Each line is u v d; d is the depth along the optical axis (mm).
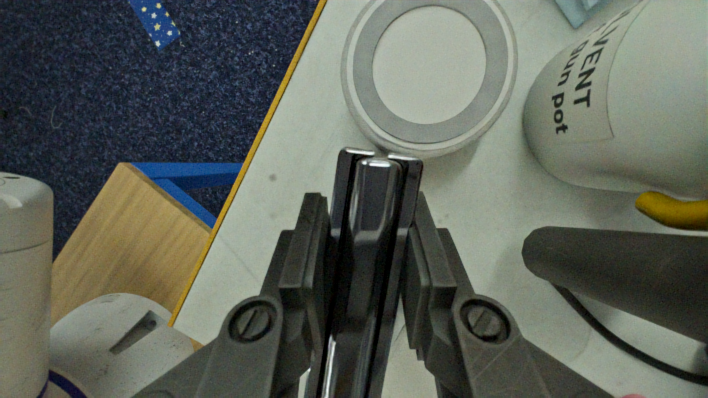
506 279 196
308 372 85
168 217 370
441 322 61
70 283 395
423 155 147
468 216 193
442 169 191
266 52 1030
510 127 184
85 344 316
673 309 82
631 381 198
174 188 405
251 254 211
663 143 99
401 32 138
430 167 191
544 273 140
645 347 194
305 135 196
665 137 99
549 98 151
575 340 198
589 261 111
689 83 92
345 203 77
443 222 195
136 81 1087
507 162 187
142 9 1048
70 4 1072
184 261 376
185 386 51
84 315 349
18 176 233
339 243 79
